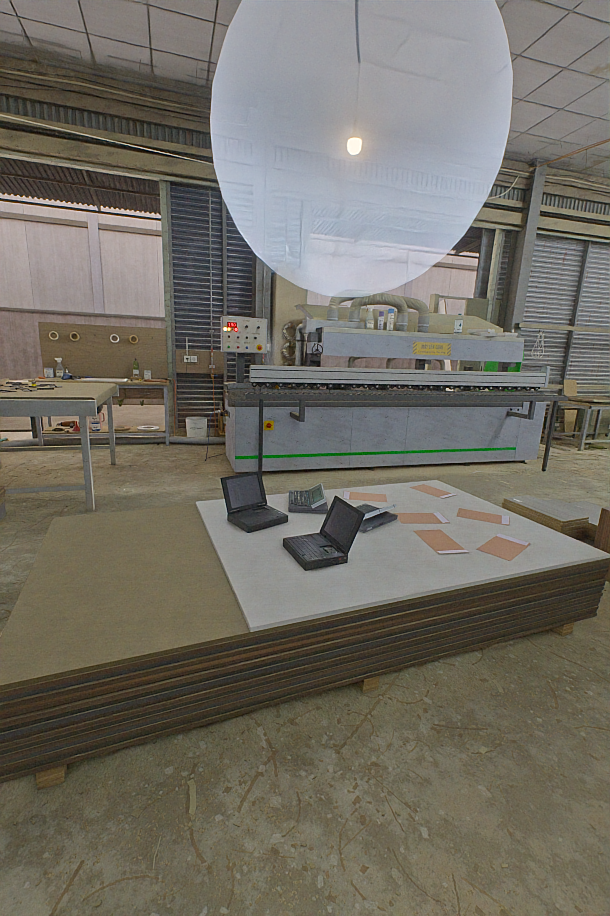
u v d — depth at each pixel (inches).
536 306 301.17
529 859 44.87
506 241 283.30
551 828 47.90
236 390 166.25
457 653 68.98
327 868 43.31
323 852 44.65
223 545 75.50
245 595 60.32
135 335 229.01
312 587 63.03
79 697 47.55
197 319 240.58
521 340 202.87
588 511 135.55
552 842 46.53
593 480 190.63
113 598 59.71
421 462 197.50
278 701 57.80
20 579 93.53
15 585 91.17
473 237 328.74
